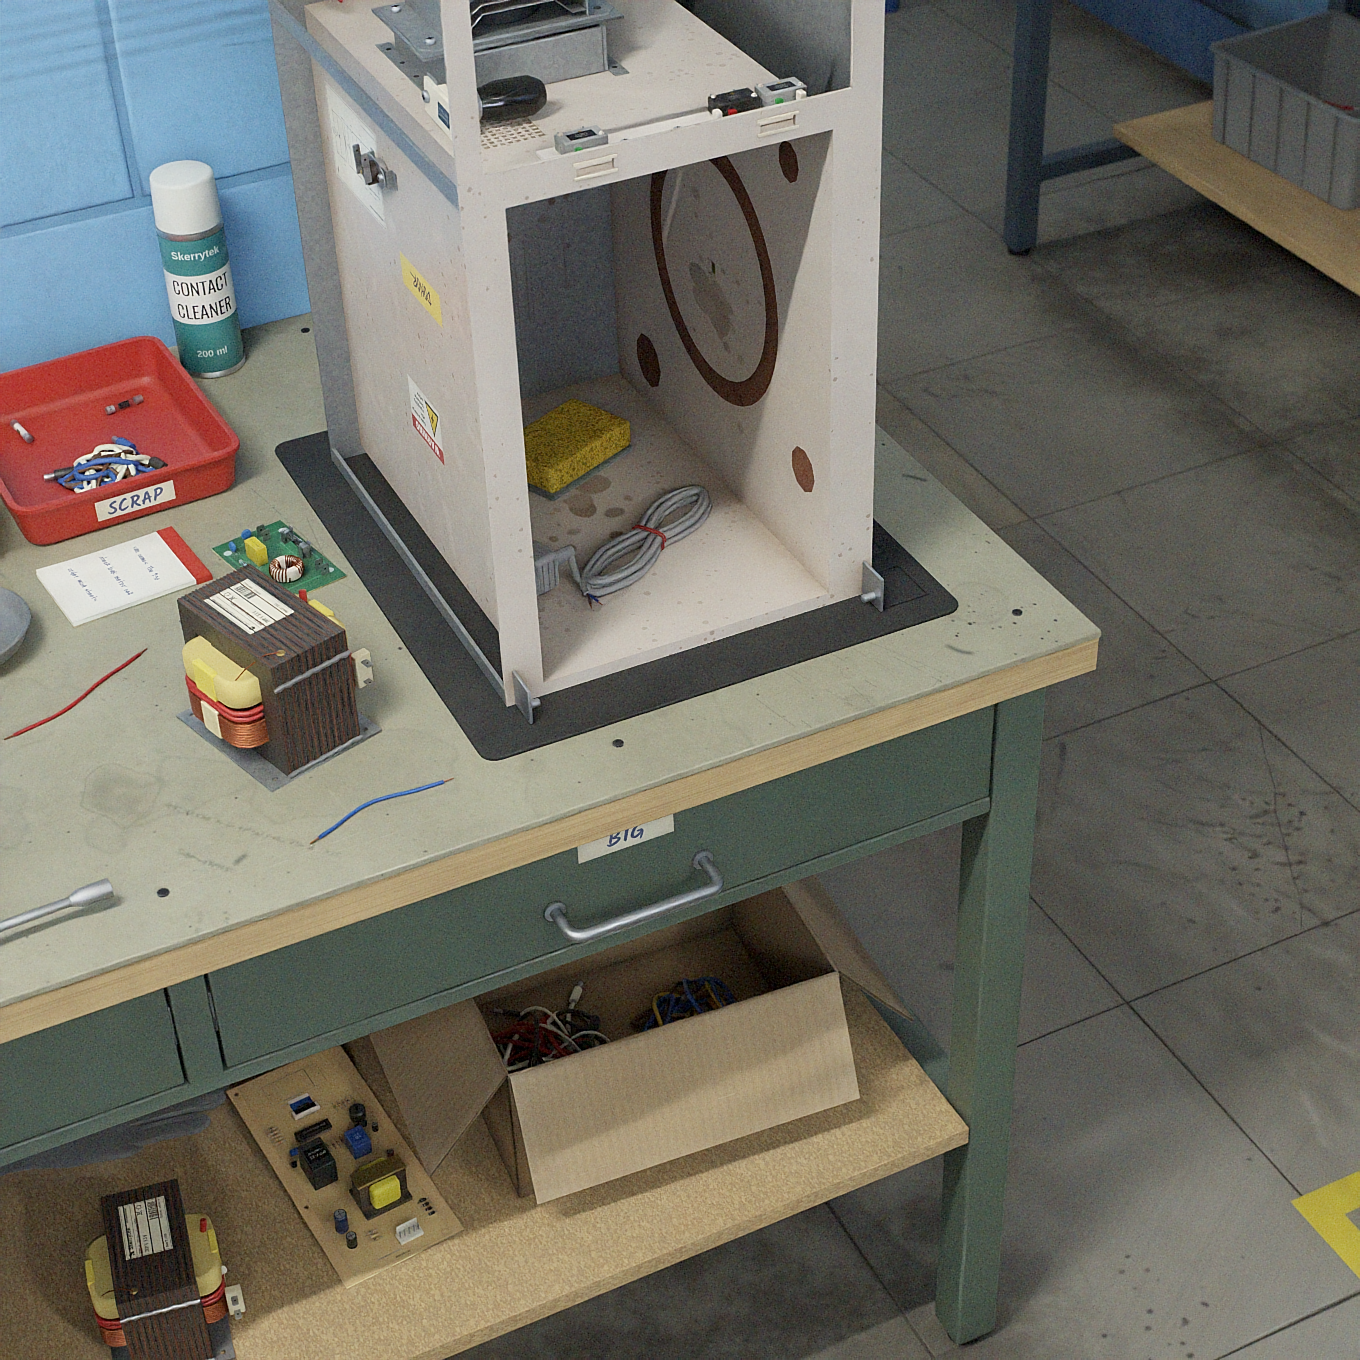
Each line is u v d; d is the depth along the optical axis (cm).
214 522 176.7
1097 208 388.7
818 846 166.7
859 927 255.6
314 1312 180.6
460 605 166.9
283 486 180.4
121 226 190.6
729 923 211.8
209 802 151.0
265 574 155.3
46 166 185.1
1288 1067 237.8
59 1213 189.0
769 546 169.8
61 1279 183.8
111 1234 175.7
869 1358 211.6
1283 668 289.6
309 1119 194.5
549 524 172.9
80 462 180.6
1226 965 249.4
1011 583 167.5
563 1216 187.2
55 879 145.6
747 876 165.1
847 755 162.9
